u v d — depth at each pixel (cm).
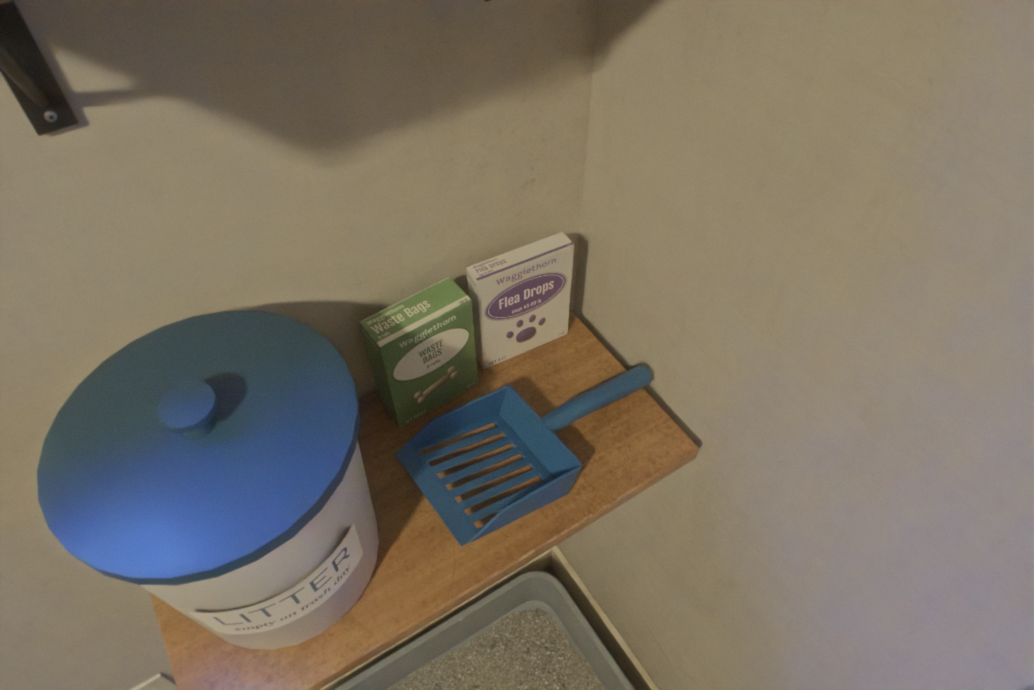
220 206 50.9
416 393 69.6
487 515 62.3
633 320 74.9
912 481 49.6
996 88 33.6
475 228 67.4
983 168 35.8
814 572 65.2
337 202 56.5
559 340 79.4
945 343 42.4
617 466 68.8
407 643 130.2
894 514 52.6
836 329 49.9
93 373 49.6
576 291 83.8
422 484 63.2
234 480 43.8
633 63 56.8
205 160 47.9
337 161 53.9
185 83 43.8
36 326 49.0
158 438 45.8
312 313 63.1
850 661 66.1
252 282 57.1
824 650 69.4
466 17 51.7
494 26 53.5
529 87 59.5
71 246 46.6
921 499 49.5
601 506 66.0
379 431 71.7
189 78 43.7
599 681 125.9
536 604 135.3
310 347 50.8
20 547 62.1
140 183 46.5
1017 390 39.4
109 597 74.1
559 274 71.5
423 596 60.6
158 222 49.0
